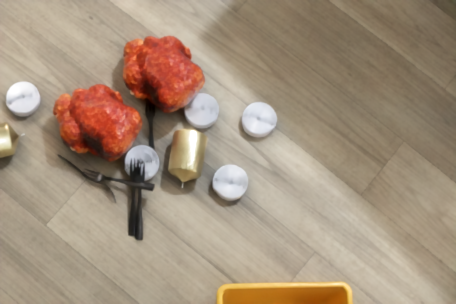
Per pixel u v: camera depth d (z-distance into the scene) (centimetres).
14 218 183.1
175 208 181.1
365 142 180.9
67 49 189.1
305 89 183.8
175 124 184.3
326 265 176.9
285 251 178.0
